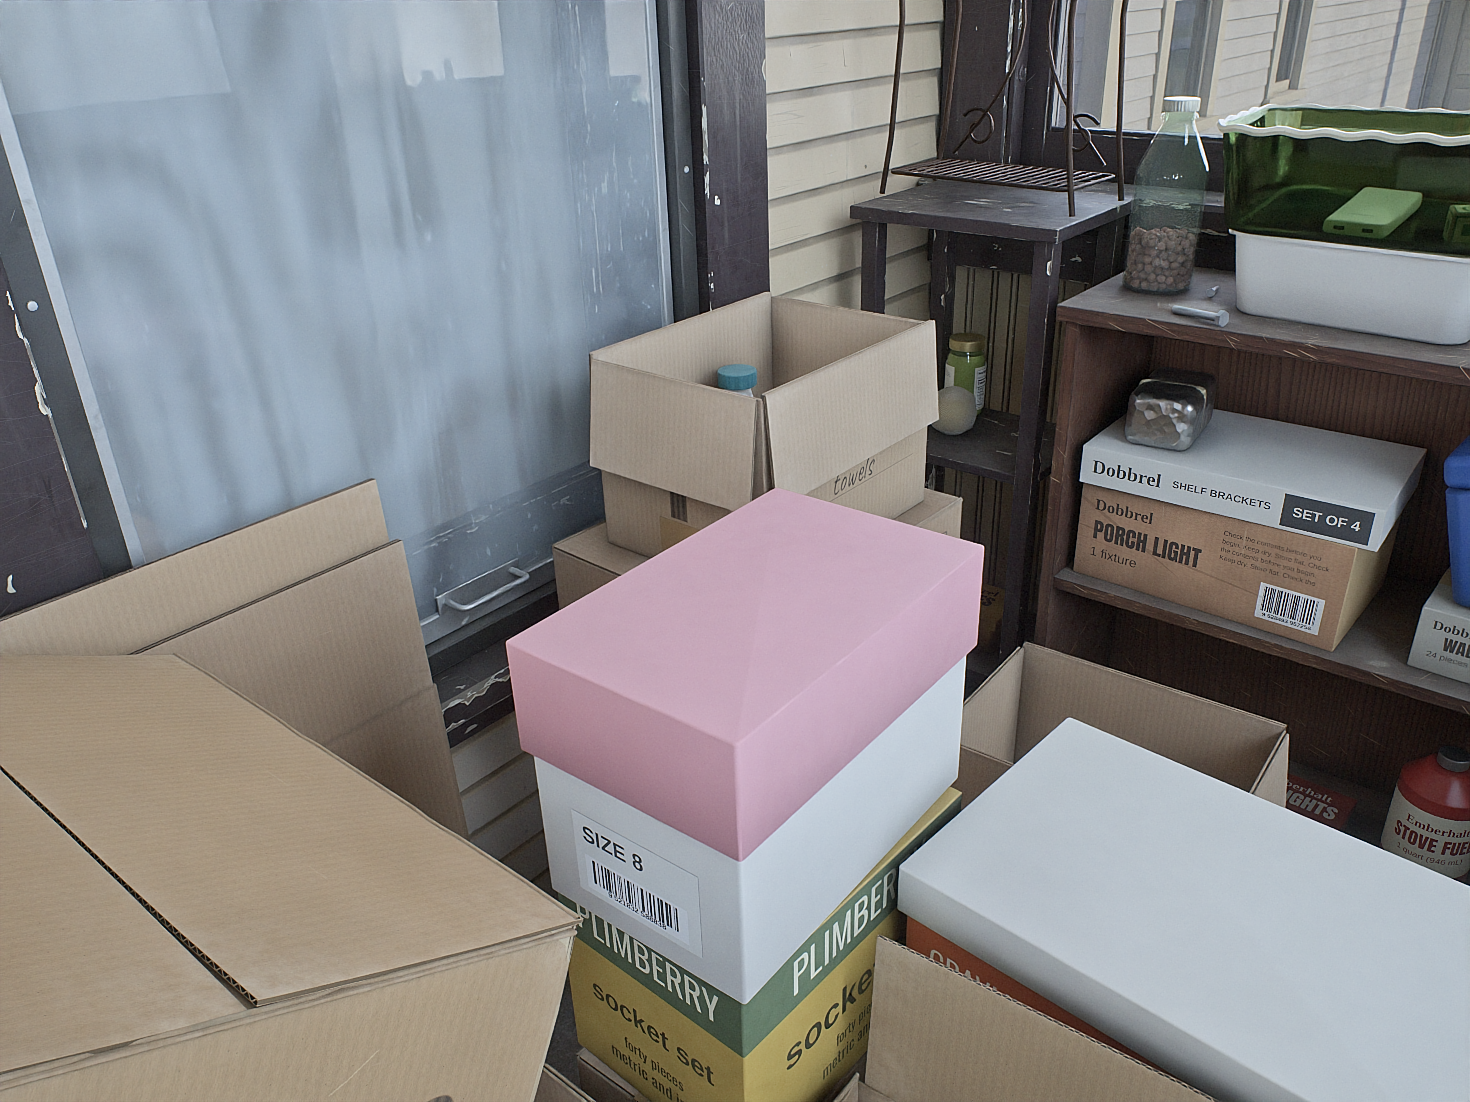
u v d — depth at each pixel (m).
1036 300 1.555
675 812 0.740
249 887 0.599
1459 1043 0.740
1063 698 1.447
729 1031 0.818
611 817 0.800
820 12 1.587
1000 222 1.531
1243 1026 0.756
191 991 0.501
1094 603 1.837
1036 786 0.983
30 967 0.484
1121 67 1.551
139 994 0.488
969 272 1.963
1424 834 1.535
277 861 0.635
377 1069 0.568
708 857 0.746
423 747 1.272
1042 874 0.887
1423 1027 0.751
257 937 0.554
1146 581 1.599
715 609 0.820
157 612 1.015
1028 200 1.664
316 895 0.610
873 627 0.792
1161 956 0.811
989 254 1.903
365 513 1.157
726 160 1.476
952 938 0.884
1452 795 1.505
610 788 0.776
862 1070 0.987
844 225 1.764
